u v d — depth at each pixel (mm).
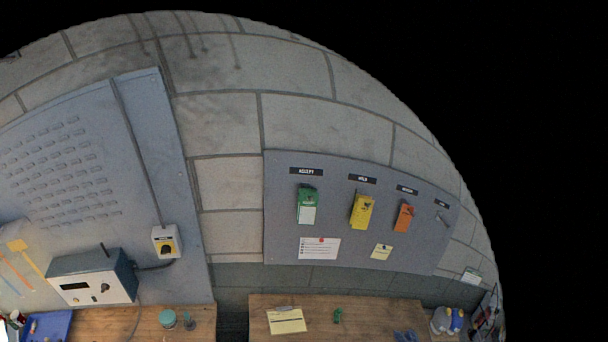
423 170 420
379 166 491
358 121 405
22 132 531
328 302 1075
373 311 1004
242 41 285
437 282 817
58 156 629
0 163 619
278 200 710
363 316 1007
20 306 1448
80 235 934
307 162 570
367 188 576
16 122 490
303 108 438
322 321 1044
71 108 485
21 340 1376
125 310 1341
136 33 281
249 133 550
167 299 1260
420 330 902
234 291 1181
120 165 666
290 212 740
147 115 519
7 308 1484
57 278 1001
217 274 1095
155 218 844
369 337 962
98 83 420
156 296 1248
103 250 925
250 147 589
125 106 493
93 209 822
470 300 796
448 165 295
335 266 933
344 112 400
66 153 621
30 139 557
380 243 744
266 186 675
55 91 437
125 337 1272
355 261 856
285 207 728
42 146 589
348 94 336
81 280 1003
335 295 1081
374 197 593
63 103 466
